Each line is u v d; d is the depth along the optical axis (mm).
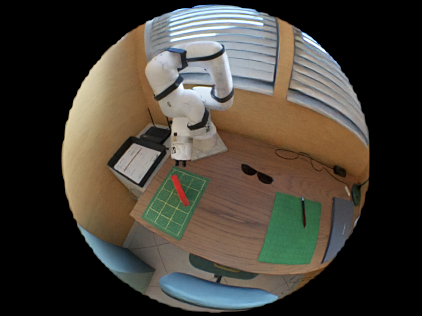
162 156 684
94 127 492
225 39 408
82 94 292
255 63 473
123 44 356
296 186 506
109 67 397
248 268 319
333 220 355
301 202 454
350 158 490
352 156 471
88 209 489
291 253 328
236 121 710
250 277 468
